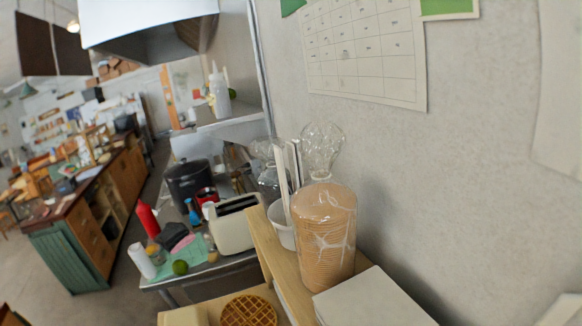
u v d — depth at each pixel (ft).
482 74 0.462
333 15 0.985
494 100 0.451
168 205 4.536
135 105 18.374
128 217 9.173
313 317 0.989
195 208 4.000
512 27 0.328
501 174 0.477
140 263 2.489
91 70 8.492
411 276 0.952
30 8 5.214
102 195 7.499
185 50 9.640
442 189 0.710
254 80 2.692
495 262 0.512
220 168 5.693
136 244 2.574
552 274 0.308
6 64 8.336
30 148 18.176
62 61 5.867
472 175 0.578
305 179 2.035
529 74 0.332
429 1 0.518
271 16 1.702
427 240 0.822
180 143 5.438
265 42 2.017
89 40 3.071
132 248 2.518
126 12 3.182
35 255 6.822
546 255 0.336
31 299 4.447
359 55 0.925
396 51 0.728
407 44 0.670
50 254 4.407
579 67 0.197
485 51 0.428
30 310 3.993
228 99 2.462
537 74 0.311
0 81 9.997
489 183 0.521
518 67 0.355
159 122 24.722
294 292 1.154
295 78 1.645
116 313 4.745
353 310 0.807
